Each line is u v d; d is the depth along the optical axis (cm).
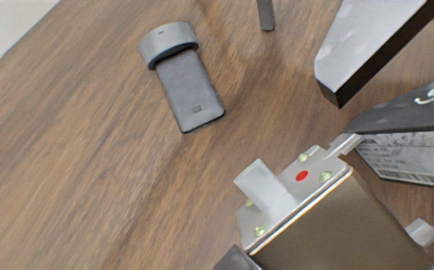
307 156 11.2
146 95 35.1
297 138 26.9
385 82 27.9
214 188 26.1
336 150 10.0
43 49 47.3
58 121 36.5
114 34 44.5
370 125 9.5
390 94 27.0
